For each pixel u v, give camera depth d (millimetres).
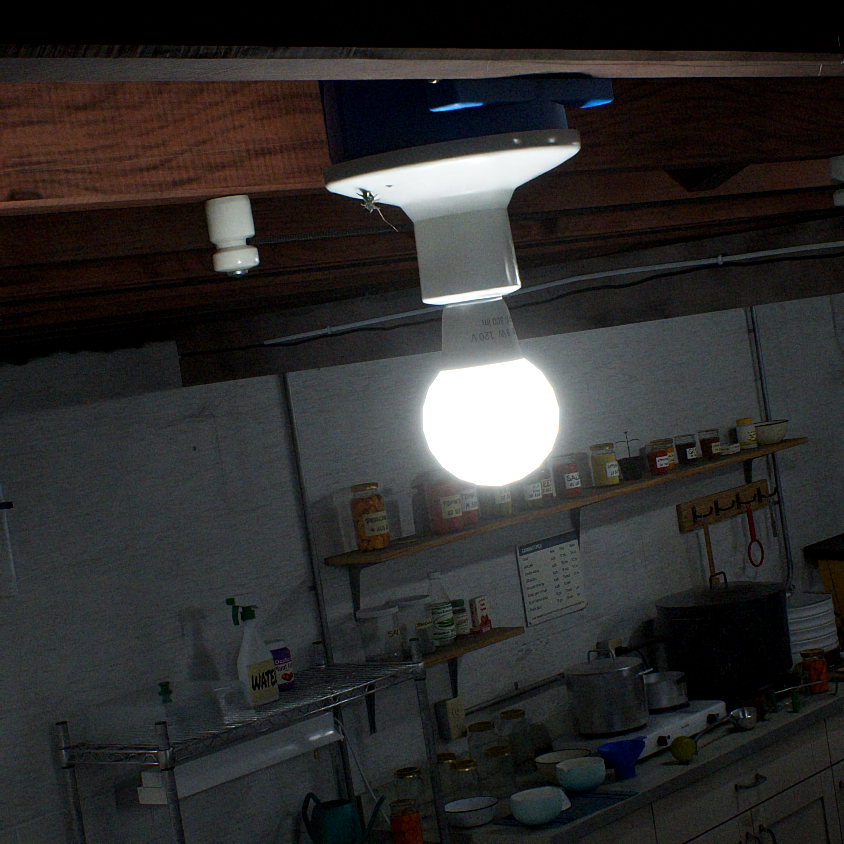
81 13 655
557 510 6097
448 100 871
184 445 5271
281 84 1326
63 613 4929
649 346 6902
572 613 6451
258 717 4874
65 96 1189
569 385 6543
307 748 5214
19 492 4860
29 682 4834
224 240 1300
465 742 6005
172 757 4633
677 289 4354
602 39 874
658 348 6941
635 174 2362
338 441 5709
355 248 2611
